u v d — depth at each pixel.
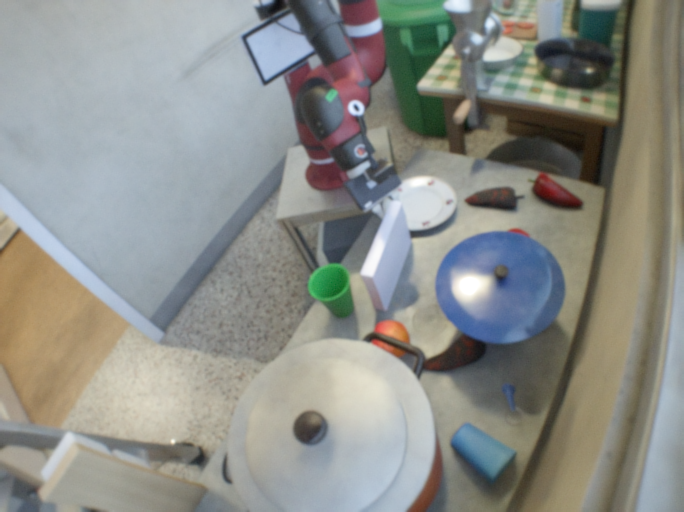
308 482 0.386
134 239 1.537
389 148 1.293
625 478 0.212
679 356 0.232
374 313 0.819
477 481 0.568
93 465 0.446
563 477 0.329
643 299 0.296
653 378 0.236
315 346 0.500
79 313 2.092
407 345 0.521
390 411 0.415
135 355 1.763
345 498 0.369
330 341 0.499
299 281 1.743
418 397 0.423
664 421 0.212
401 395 0.429
